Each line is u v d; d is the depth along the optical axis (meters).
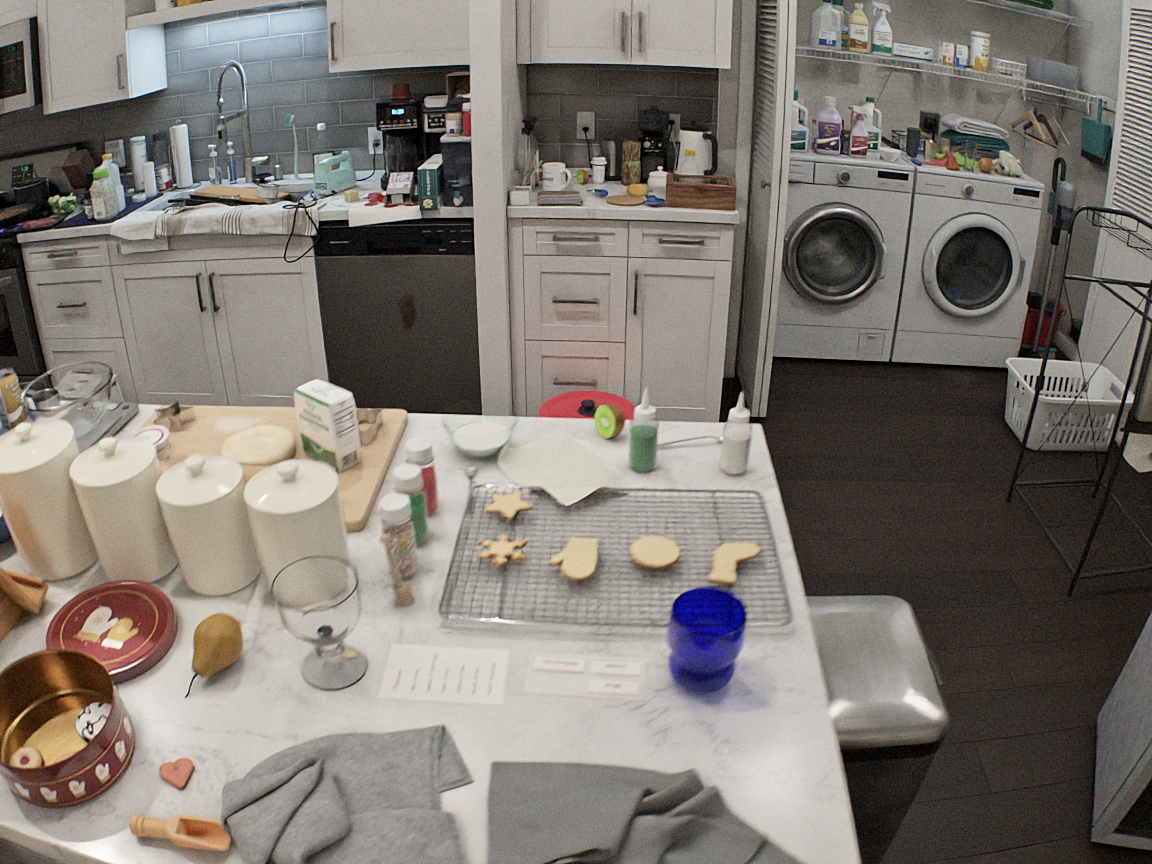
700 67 3.106
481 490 1.268
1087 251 3.765
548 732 0.851
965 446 3.182
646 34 2.761
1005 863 1.498
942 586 2.417
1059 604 2.290
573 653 0.960
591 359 3.048
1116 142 3.079
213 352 3.117
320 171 2.962
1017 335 3.736
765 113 3.019
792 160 3.451
